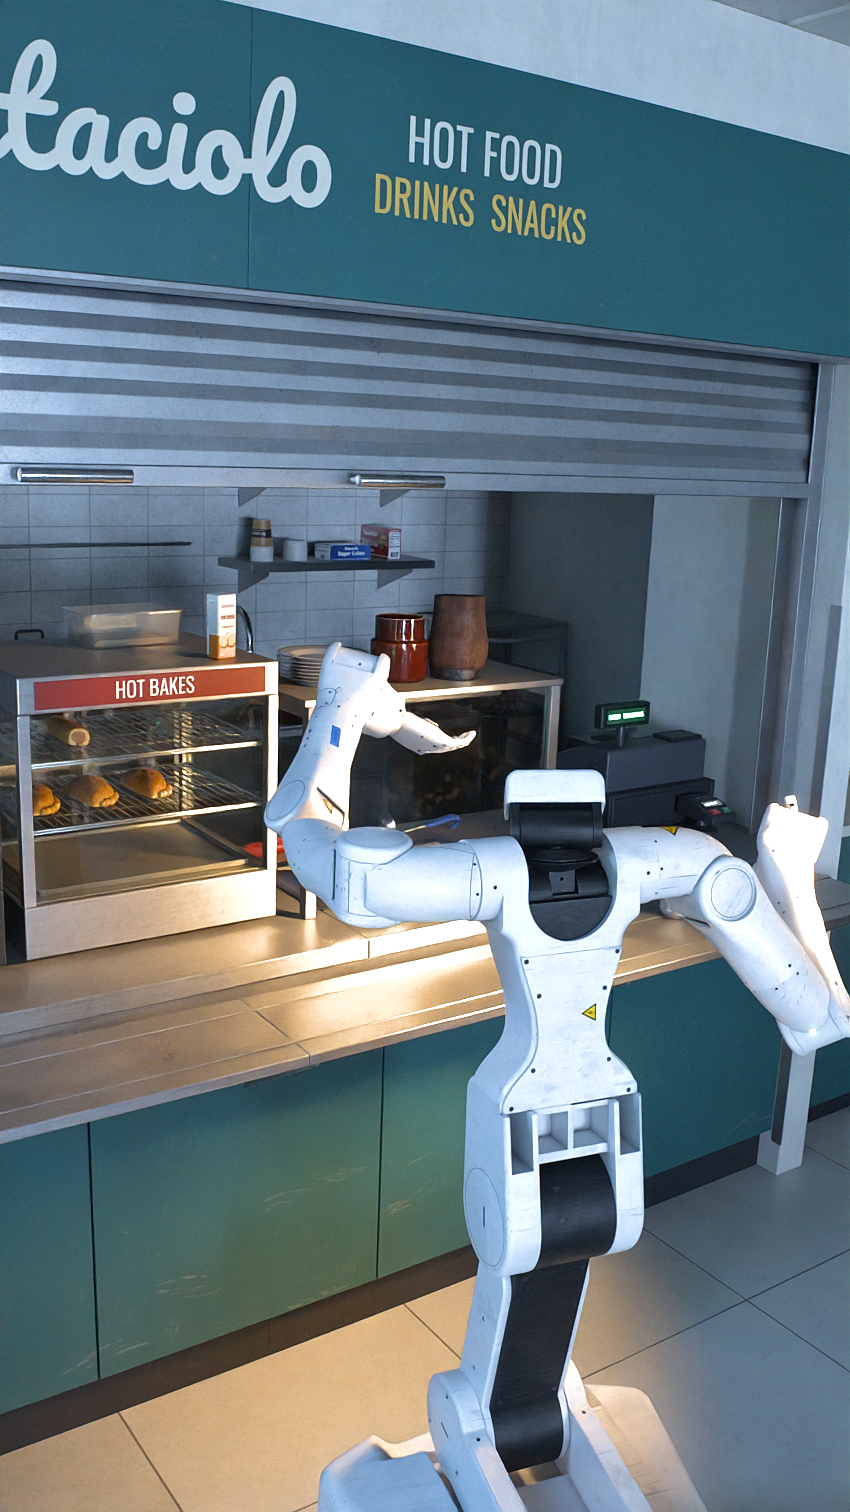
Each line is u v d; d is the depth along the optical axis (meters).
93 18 1.854
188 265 2.017
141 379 2.136
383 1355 2.705
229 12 1.964
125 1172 2.358
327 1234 2.659
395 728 2.159
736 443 2.920
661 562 3.573
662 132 2.480
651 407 2.768
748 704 3.370
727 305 2.669
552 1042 1.664
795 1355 2.746
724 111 2.573
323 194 2.117
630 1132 1.731
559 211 2.385
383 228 2.192
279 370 2.272
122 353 2.113
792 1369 2.702
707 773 3.514
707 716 3.492
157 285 2.016
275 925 2.592
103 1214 2.351
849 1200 3.344
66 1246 2.321
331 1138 2.611
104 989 2.259
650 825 3.355
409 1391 2.602
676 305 2.592
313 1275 2.662
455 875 1.593
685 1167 3.333
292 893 2.764
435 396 2.461
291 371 2.285
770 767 3.322
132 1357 2.453
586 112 2.372
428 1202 2.800
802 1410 2.581
